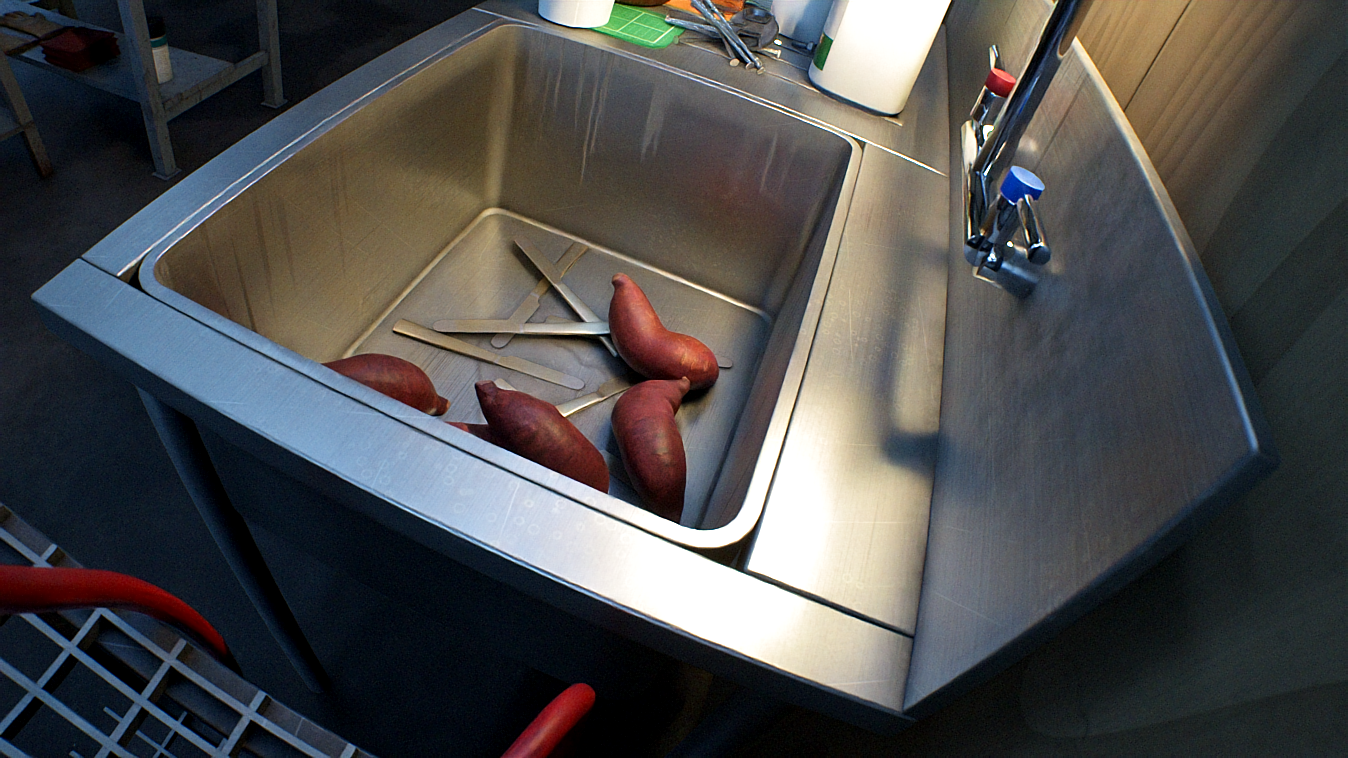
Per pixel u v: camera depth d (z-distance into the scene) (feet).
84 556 3.599
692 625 1.178
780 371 1.797
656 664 1.800
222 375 1.292
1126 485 0.768
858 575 1.309
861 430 1.560
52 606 0.606
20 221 5.247
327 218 2.117
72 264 1.381
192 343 1.324
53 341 4.527
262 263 1.885
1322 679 0.504
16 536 0.992
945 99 3.140
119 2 4.684
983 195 1.457
